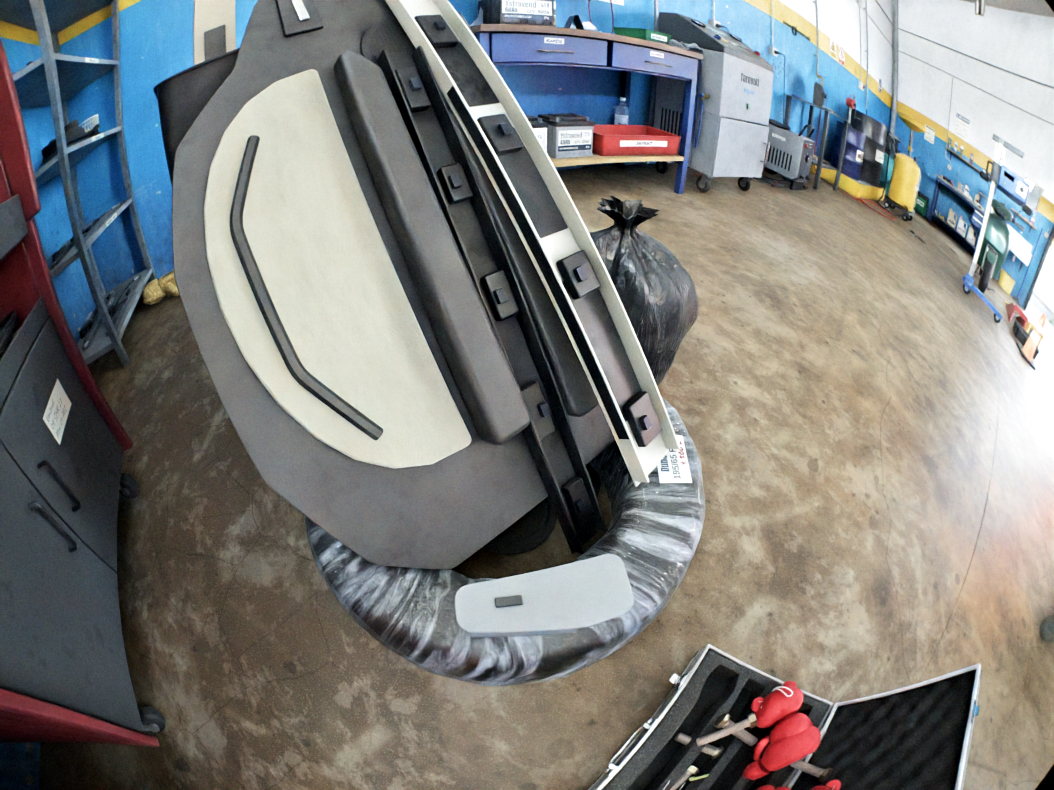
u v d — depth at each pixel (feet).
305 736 1.456
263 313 1.285
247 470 2.713
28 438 0.978
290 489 1.371
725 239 5.551
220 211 1.172
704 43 5.136
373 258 1.516
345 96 1.362
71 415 1.563
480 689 1.784
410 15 1.383
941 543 1.954
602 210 2.538
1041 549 1.227
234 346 1.261
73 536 1.211
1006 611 1.082
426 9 1.520
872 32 7.441
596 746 1.531
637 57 4.773
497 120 1.624
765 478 2.673
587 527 2.133
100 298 2.968
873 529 2.240
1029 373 3.704
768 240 5.715
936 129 9.159
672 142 6.214
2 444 0.711
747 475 2.702
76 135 1.872
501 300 1.739
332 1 1.284
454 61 1.583
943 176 9.867
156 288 4.404
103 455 1.919
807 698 1.367
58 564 0.941
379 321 1.537
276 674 1.705
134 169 3.697
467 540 1.767
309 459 1.415
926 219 12.182
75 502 1.363
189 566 2.093
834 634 1.754
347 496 1.491
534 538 2.238
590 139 5.688
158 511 2.353
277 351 1.328
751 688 1.592
